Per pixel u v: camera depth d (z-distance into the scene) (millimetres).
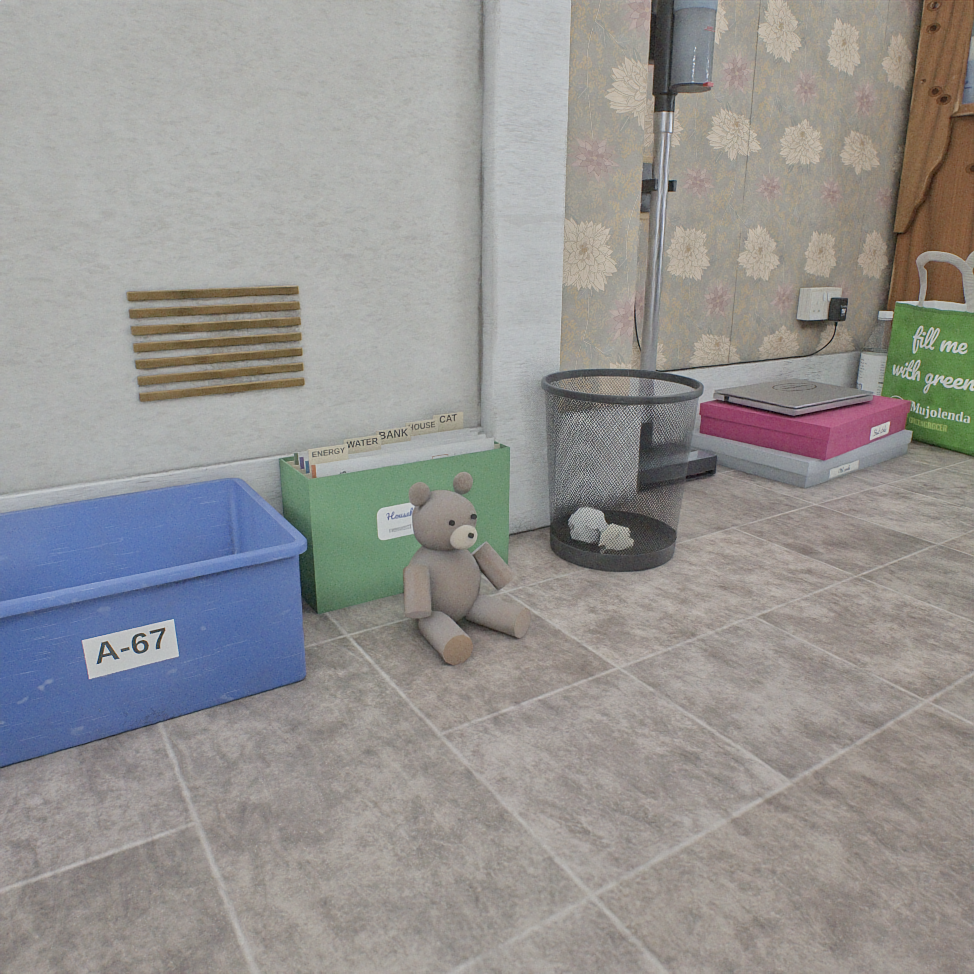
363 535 1080
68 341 941
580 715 848
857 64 1973
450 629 953
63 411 959
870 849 654
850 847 657
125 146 917
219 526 1084
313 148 1040
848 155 2048
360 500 1062
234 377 1066
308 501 1026
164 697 819
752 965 546
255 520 1005
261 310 1056
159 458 1040
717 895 609
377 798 718
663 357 1867
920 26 2076
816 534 1379
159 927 573
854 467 1758
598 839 669
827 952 555
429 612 956
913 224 2174
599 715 848
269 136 1005
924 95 2062
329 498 1036
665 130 1507
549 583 1177
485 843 664
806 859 644
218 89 956
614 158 1329
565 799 718
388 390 1201
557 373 1301
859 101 2015
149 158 935
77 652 756
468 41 1117
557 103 1183
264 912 590
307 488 1020
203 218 988
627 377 1348
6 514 933
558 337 1306
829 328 2201
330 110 1038
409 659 960
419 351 1212
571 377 1329
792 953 555
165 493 1032
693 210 1793
